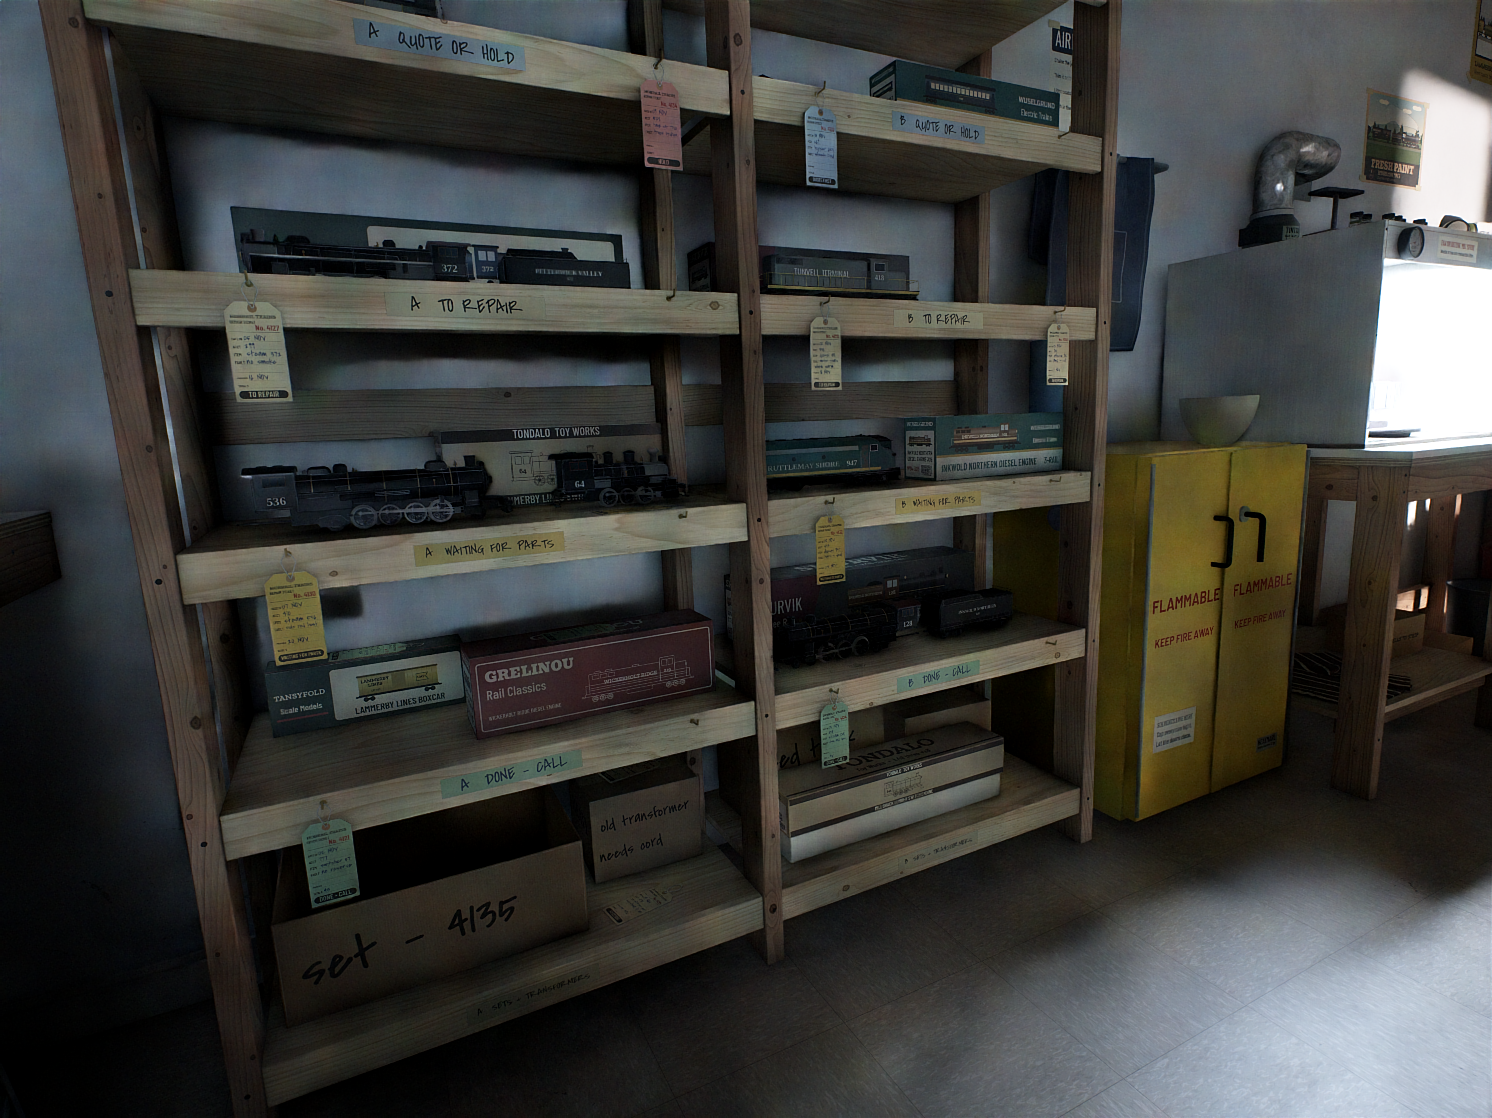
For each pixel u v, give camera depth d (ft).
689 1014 4.464
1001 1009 4.410
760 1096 3.905
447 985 4.111
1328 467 6.503
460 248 4.146
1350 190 6.626
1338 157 7.972
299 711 4.311
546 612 5.399
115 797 4.423
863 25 5.533
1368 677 6.414
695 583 5.883
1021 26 5.636
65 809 4.327
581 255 4.750
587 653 4.344
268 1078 3.631
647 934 4.456
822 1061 4.102
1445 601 10.595
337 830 3.591
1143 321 7.709
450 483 3.971
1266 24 7.947
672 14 5.246
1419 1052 4.013
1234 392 7.186
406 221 4.302
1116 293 7.212
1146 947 4.868
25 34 3.844
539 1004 4.197
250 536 3.731
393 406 4.734
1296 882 5.463
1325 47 8.424
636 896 4.813
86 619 4.257
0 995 4.306
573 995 4.281
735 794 5.779
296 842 3.552
